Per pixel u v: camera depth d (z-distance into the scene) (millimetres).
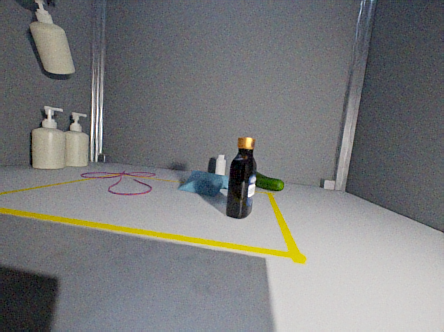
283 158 770
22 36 567
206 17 760
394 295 166
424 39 435
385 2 595
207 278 141
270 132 767
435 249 270
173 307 113
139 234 228
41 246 160
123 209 305
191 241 224
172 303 116
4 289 104
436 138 381
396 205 463
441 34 395
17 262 138
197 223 279
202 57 776
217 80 777
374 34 635
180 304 116
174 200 382
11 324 86
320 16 704
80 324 98
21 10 558
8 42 537
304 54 724
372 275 192
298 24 717
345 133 693
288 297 151
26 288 106
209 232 253
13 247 155
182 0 766
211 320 107
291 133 757
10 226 188
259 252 214
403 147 461
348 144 696
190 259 163
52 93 667
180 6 770
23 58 575
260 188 602
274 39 733
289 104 748
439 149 373
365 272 196
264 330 104
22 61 573
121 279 132
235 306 119
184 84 797
